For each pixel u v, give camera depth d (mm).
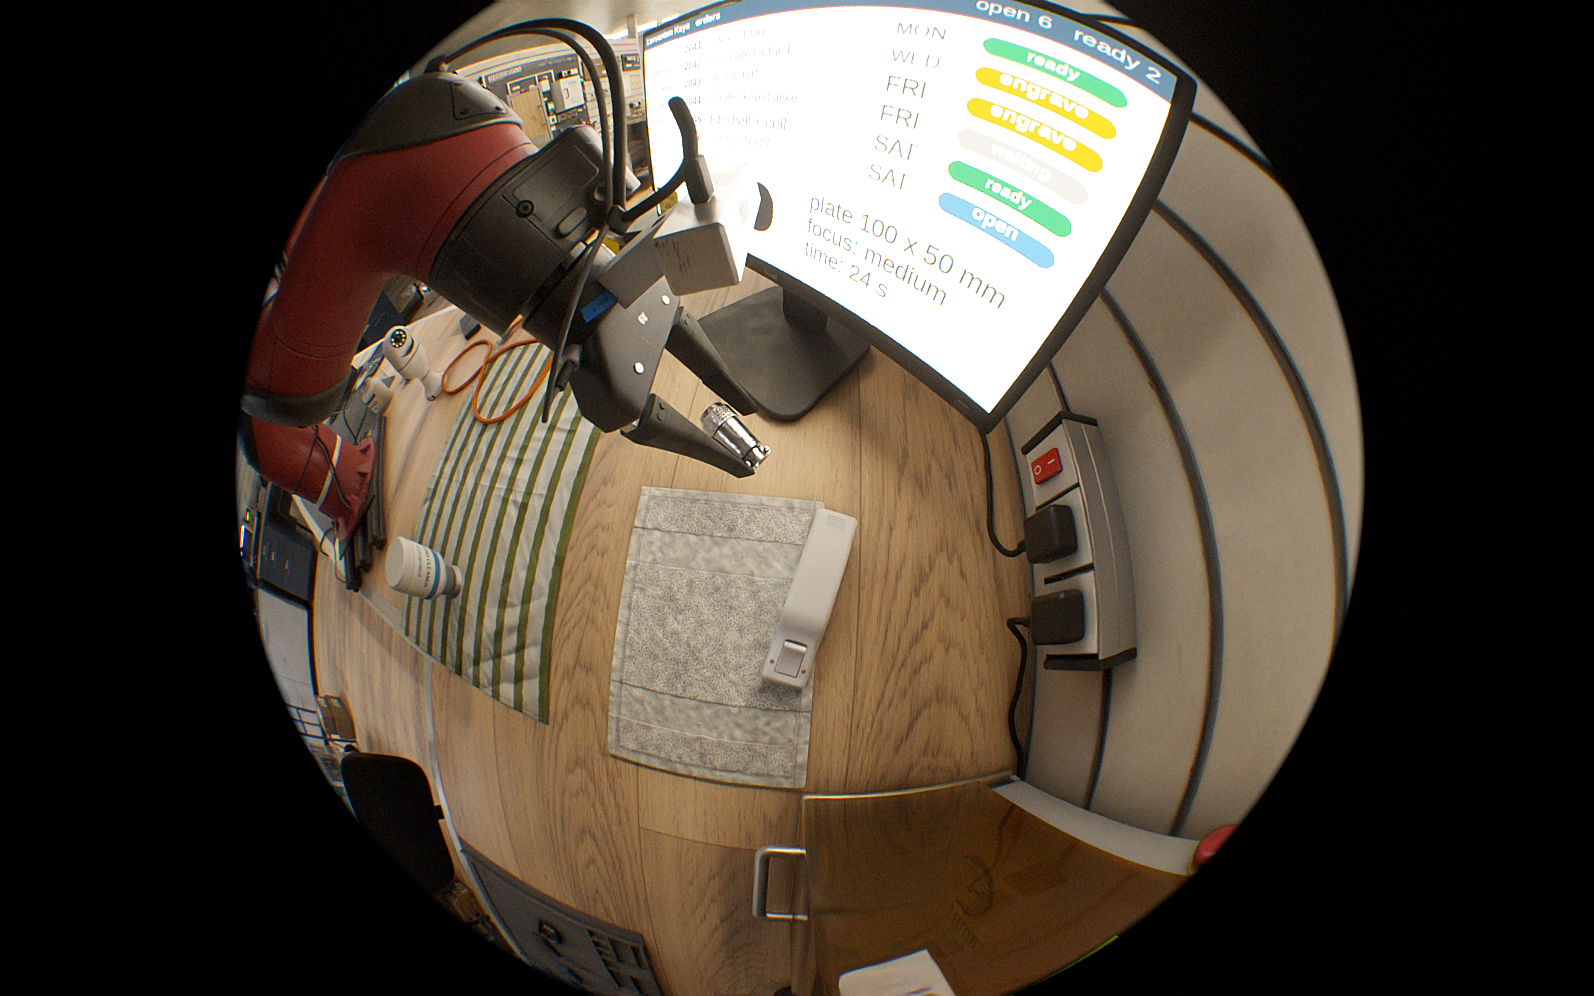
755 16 85
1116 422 189
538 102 851
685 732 226
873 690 252
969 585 291
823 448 346
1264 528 54
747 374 366
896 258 202
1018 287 154
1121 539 170
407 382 397
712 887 149
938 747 226
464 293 84
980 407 232
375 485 261
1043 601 185
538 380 371
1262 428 58
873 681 255
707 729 229
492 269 83
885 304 237
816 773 218
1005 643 266
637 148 2528
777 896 148
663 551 293
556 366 108
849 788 211
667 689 242
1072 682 191
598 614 268
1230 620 66
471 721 192
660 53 141
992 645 266
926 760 221
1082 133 63
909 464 342
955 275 180
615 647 253
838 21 74
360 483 242
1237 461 78
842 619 278
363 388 294
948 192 143
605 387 144
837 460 341
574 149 79
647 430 172
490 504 303
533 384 377
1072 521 188
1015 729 228
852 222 204
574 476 323
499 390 374
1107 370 195
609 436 345
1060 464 211
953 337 212
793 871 161
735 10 81
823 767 221
